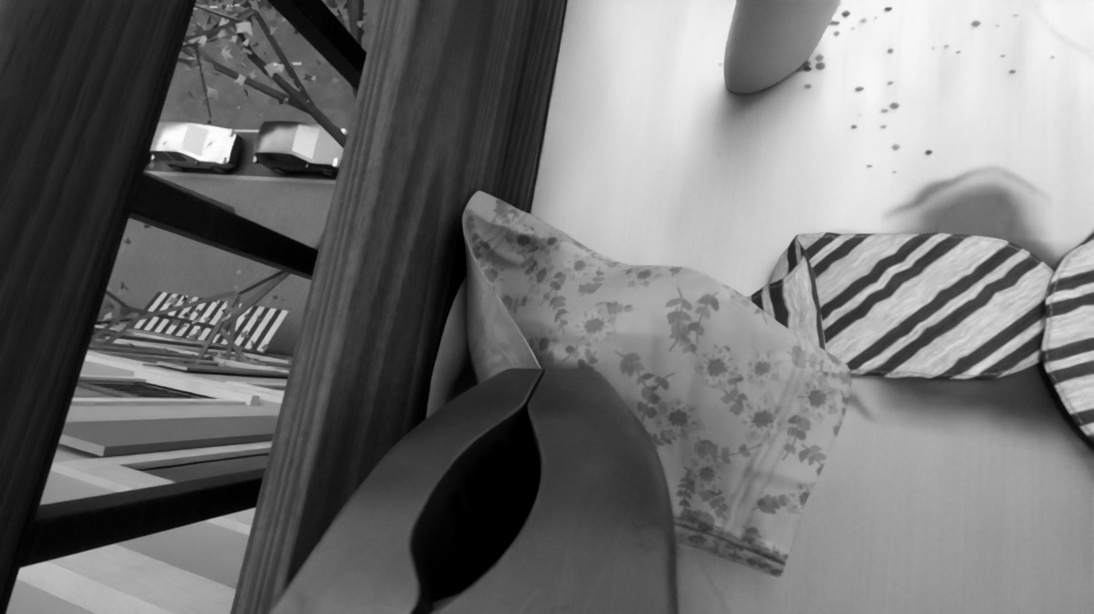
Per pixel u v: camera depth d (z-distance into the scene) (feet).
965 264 0.633
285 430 0.490
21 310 0.399
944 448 0.610
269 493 0.481
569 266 0.679
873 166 0.696
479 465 0.358
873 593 0.600
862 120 0.712
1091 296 0.587
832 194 0.703
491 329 0.636
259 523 0.478
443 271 0.687
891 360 0.634
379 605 0.240
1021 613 0.560
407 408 0.636
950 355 0.616
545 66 0.877
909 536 0.602
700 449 0.583
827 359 0.587
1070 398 0.568
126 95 0.454
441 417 0.385
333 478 0.507
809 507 0.636
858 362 0.643
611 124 0.819
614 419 0.358
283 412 0.495
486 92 0.753
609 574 0.238
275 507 0.476
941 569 0.587
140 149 0.478
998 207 0.642
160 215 0.545
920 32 0.714
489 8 0.729
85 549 0.512
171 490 0.612
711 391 0.569
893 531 0.607
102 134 0.439
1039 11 0.678
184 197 0.569
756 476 0.579
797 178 0.721
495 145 0.811
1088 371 0.570
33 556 0.469
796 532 0.634
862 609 0.600
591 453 0.319
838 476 0.634
